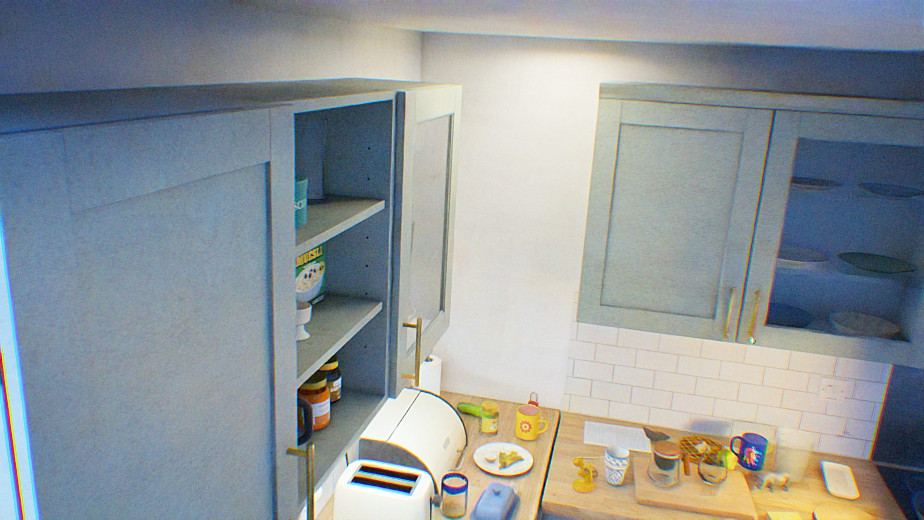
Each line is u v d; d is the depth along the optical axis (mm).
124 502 743
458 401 2824
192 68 1270
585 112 2496
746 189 2119
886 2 715
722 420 2648
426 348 1880
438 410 2414
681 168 2156
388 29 2220
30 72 932
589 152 2527
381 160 1496
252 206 930
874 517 2221
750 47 2319
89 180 632
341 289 1595
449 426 2391
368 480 1956
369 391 1644
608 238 2263
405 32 2382
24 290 575
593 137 2511
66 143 601
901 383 2461
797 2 766
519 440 2560
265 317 1000
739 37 1657
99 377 684
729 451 2425
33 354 592
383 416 2302
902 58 2224
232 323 915
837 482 2393
